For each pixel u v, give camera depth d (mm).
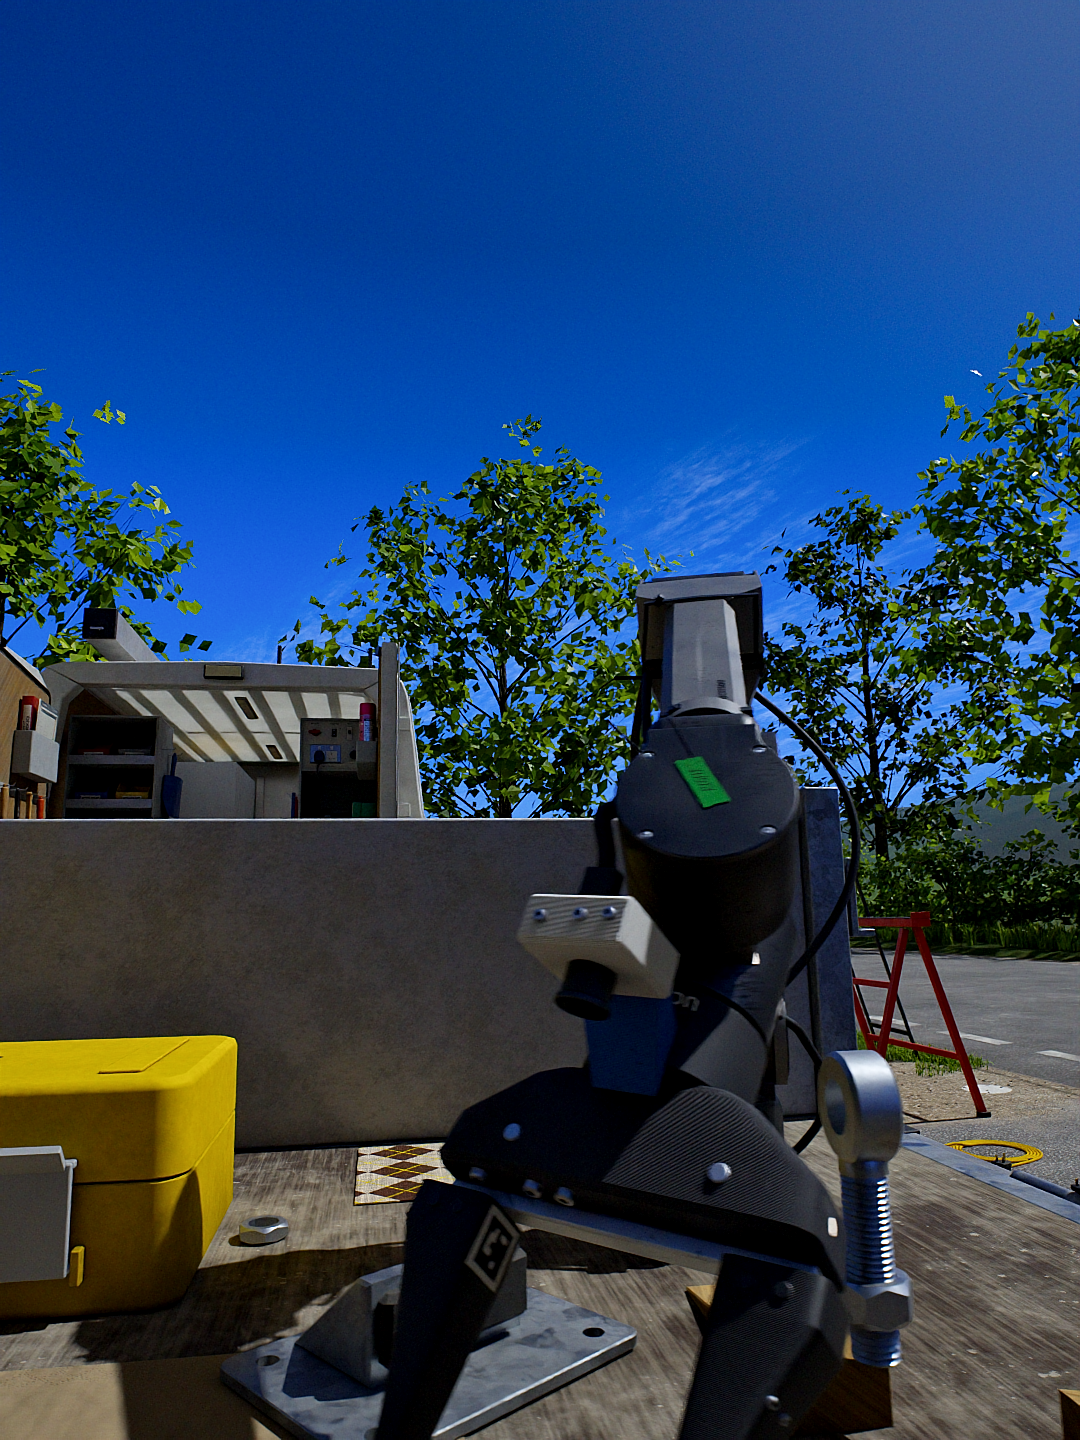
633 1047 285
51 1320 484
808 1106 932
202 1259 570
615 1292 511
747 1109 271
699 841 282
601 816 306
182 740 6125
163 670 4355
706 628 536
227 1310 495
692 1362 429
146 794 4486
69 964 841
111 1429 376
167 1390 408
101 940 850
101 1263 490
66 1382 415
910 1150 792
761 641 603
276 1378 405
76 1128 501
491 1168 292
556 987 912
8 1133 494
